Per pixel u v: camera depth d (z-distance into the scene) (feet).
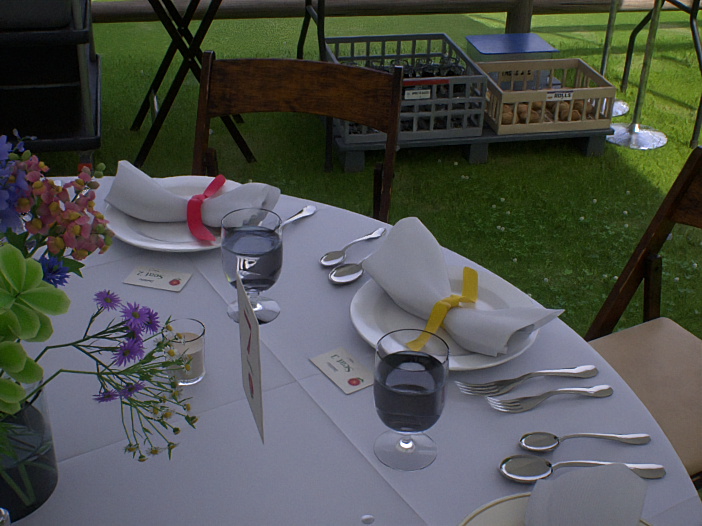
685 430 5.276
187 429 3.682
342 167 11.628
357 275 4.659
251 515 3.312
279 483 3.449
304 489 3.427
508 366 4.087
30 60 11.709
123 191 5.000
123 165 5.145
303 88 7.205
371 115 7.107
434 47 15.512
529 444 3.658
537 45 12.946
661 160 12.094
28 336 2.585
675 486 3.498
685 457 5.096
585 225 10.553
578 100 12.365
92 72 12.258
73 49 11.764
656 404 5.460
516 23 14.073
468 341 4.052
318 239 4.971
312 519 3.305
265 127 12.599
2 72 11.696
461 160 11.907
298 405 3.825
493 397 3.906
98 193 5.334
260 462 3.539
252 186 5.008
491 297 4.463
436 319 4.193
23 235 3.498
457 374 4.030
